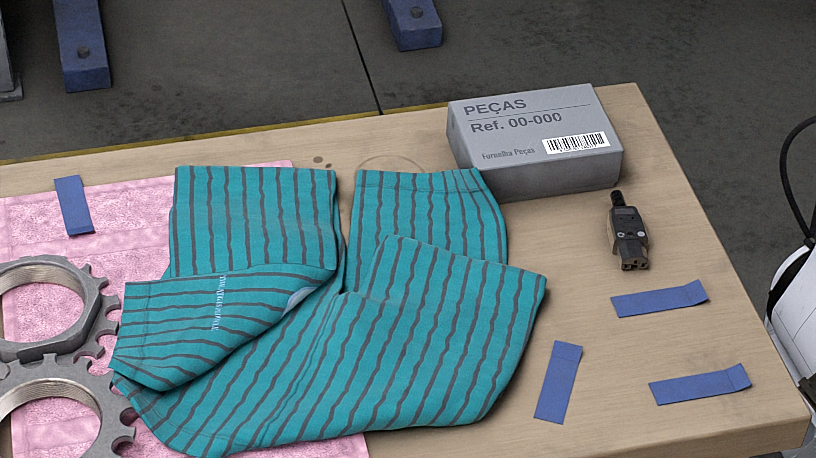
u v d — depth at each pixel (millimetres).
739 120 2769
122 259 1269
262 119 2727
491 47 2889
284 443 1145
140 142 2675
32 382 1148
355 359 1178
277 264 1230
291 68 2827
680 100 2802
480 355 1193
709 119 2768
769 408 1189
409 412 1144
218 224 1267
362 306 1211
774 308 1610
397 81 2812
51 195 1317
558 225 1319
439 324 1214
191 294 1226
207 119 2722
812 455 1074
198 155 1364
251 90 2781
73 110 2727
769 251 2544
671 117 2768
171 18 2917
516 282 1247
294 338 1210
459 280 1253
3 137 2672
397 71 2831
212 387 1173
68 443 1139
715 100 2805
